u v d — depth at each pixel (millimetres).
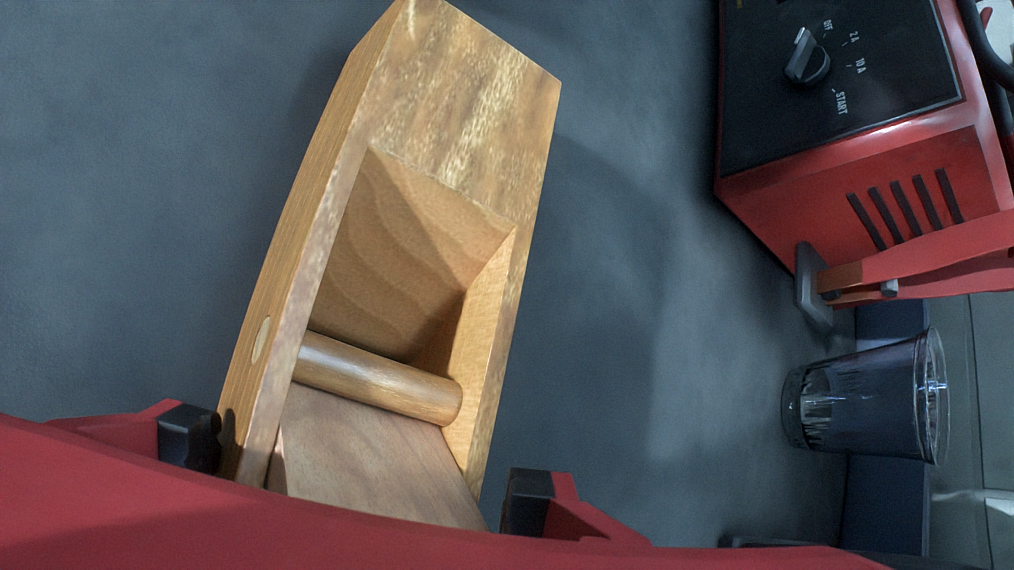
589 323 256
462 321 174
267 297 143
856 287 324
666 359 288
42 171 129
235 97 171
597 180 278
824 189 286
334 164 137
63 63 136
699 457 294
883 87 245
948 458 399
